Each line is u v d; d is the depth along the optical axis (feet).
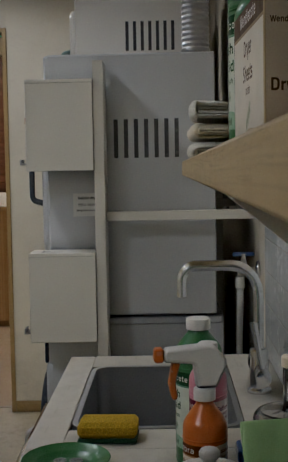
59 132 7.296
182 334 7.863
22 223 15.692
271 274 6.492
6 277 24.589
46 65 7.669
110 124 7.692
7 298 24.632
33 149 7.312
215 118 3.492
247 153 0.743
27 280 15.765
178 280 5.740
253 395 5.706
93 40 10.253
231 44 2.983
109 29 10.240
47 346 7.900
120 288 7.796
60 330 7.418
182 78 7.648
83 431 4.752
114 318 7.869
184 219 7.470
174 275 7.776
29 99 7.282
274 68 1.845
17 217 15.686
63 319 7.410
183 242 7.753
